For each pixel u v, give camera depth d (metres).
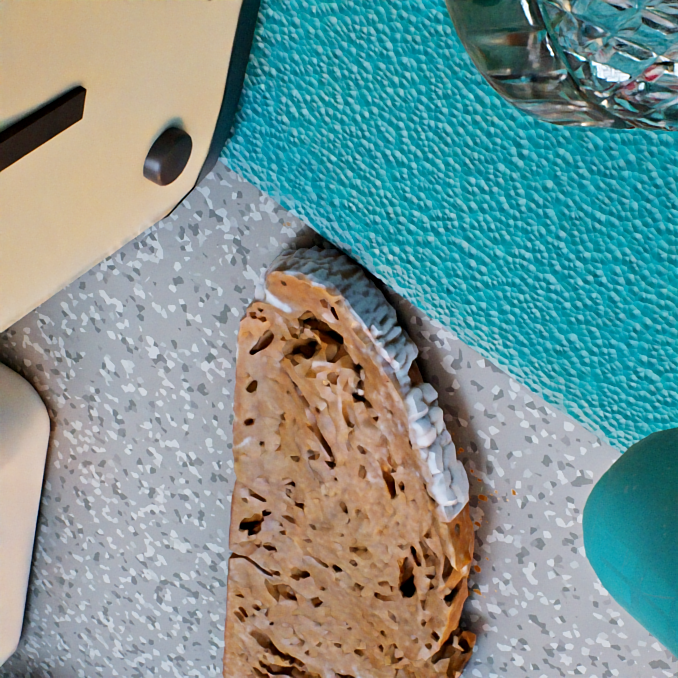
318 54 0.386
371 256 0.409
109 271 0.463
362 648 0.465
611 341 0.386
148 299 0.461
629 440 0.397
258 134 0.408
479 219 0.388
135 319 0.467
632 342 0.383
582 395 0.398
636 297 0.376
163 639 0.535
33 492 0.515
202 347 0.459
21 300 0.362
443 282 0.402
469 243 0.392
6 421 0.487
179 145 0.374
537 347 0.397
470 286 0.399
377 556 0.440
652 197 0.362
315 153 0.403
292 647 0.477
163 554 0.513
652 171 0.359
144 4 0.337
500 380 0.413
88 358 0.486
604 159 0.364
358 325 0.409
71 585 0.546
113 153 0.358
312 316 0.417
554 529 0.428
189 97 0.375
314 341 0.424
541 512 0.428
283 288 0.411
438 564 0.431
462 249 0.394
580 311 0.386
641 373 0.386
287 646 0.478
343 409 0.419
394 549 0.436
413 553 0.436
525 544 0.436
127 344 0.474
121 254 0.458
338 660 0.473
